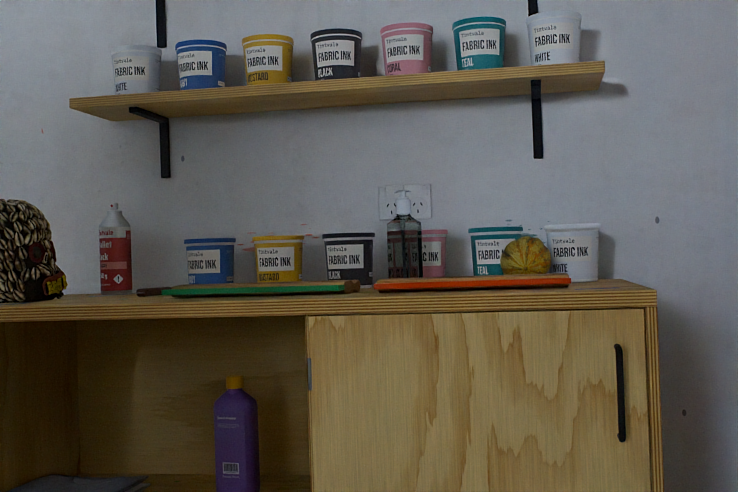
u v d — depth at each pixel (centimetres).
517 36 196.6
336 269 184.7
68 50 215.3
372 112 202.1
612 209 192.7
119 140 212.9
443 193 199.2
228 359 204.0
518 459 136.9
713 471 188.7
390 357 140.5
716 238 189.0
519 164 196.3
